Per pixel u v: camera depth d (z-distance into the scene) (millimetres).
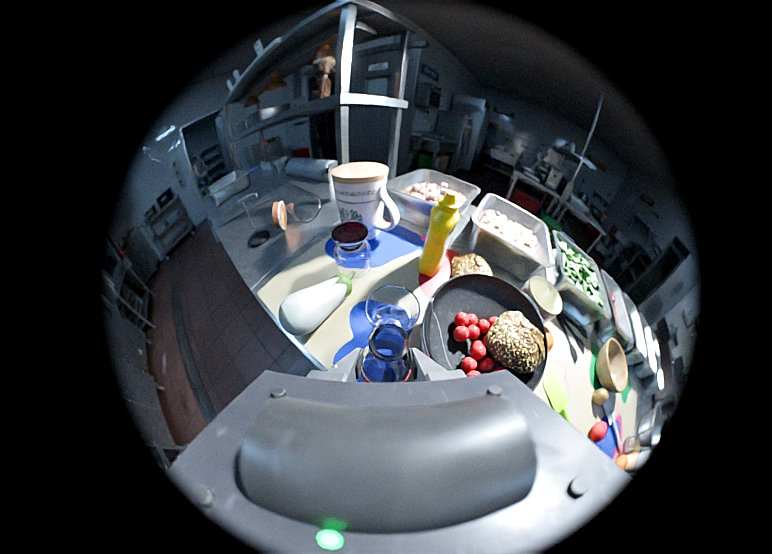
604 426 139
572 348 318
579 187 3080
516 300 323
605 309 309
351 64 984
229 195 668
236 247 431
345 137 412
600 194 2638
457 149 2695
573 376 274
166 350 643
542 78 828
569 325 364
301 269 394
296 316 248
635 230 1465
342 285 323
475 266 396
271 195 645
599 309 289
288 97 1677
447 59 1260
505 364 227
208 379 708
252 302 1160
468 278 332
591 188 2778
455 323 298
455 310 322
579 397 239
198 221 1855
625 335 240
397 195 488
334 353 291
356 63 964
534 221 530
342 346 301
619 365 232
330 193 647
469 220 601
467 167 3321
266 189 702
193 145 2012
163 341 669
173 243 1287
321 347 294
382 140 1851
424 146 2201
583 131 1775
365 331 323
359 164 368
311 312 266
